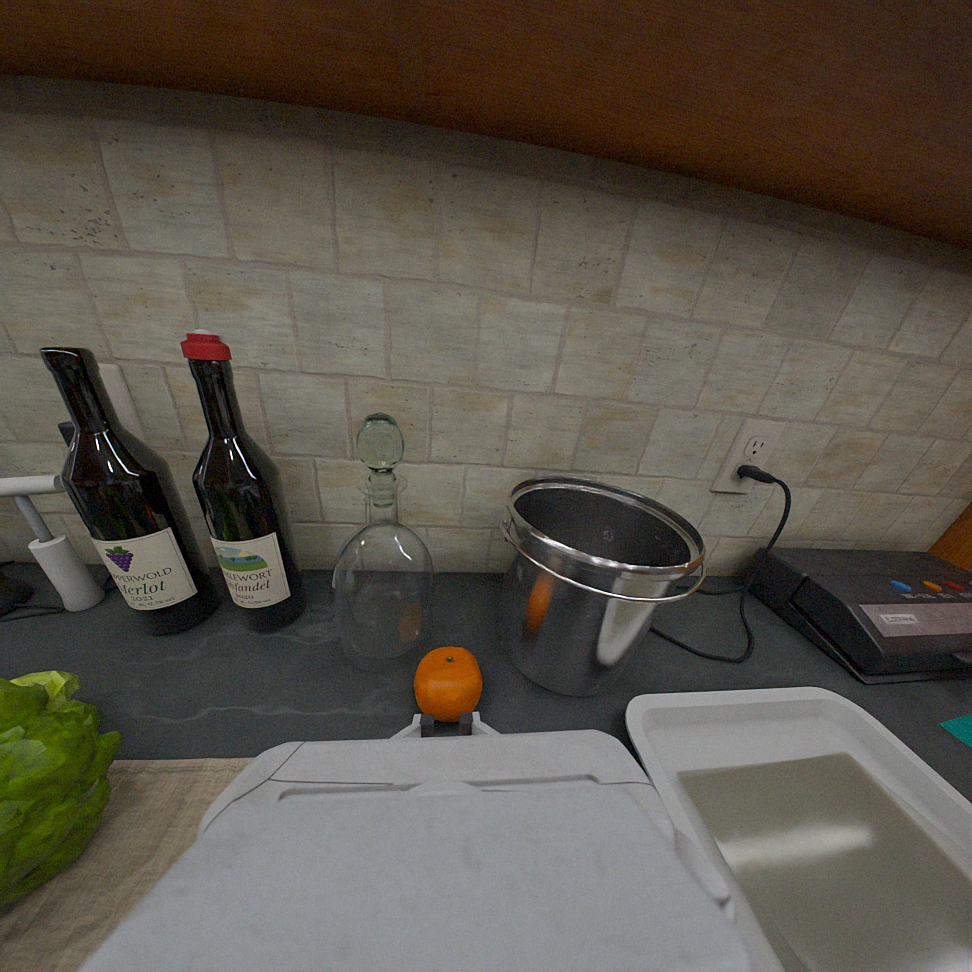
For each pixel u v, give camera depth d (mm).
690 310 334
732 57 166
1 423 325
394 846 55
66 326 291
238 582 309
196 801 214
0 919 157
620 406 378
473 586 454
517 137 254
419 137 253
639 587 234
